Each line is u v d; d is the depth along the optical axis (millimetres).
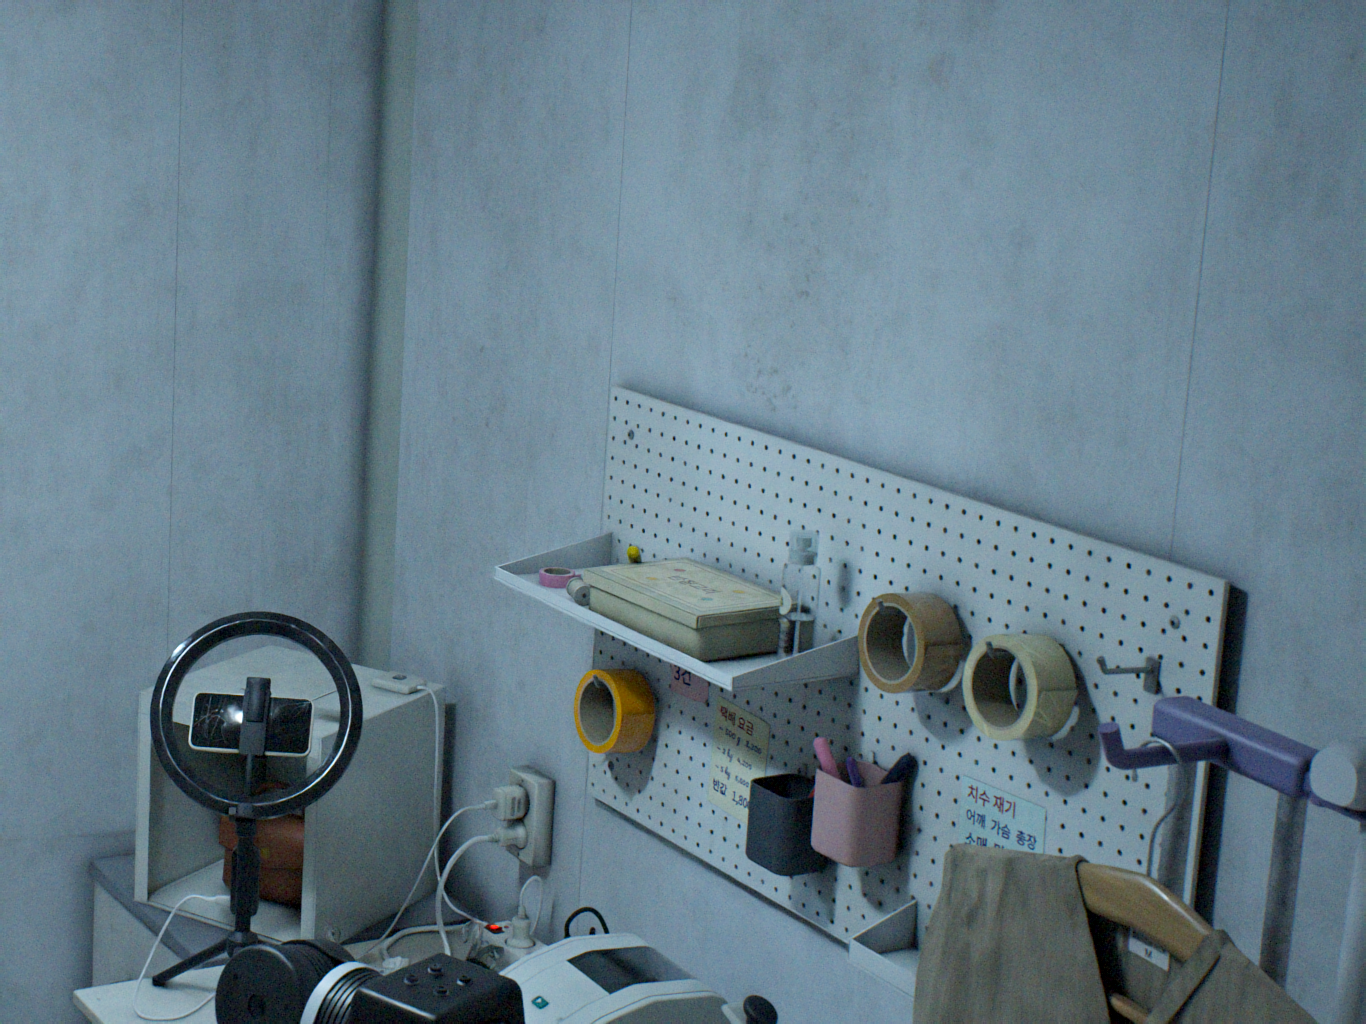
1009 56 2494
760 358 2881
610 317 3147
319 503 3726
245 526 3678
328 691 3459
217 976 3261
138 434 3573
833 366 2766
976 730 2566
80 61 3427
